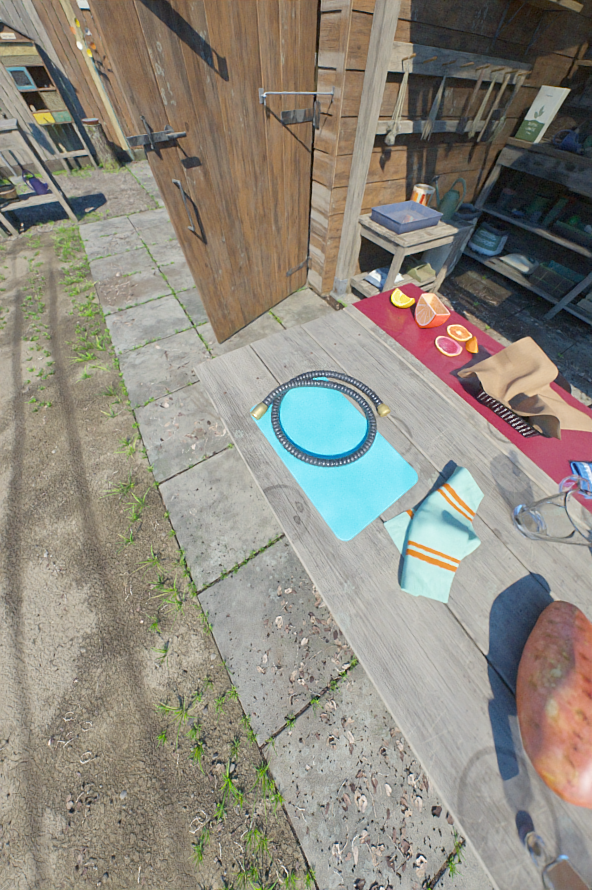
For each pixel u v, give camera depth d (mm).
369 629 280
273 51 852
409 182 1533
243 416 425
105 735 701
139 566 950
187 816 630
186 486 1125
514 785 217
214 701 764
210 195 993
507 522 349
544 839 199
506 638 278
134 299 1855
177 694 764
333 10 846
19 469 1131
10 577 905
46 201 2380
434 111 1187
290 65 927
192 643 836
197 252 1099
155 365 1502
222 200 1047
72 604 871
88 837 597
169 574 943
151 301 1849
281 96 974
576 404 473
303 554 319
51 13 2630
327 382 448
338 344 529
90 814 620
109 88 3289
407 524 340
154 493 1100
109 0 524
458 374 468
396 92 1091
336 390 454
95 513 1047
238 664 811
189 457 1198
